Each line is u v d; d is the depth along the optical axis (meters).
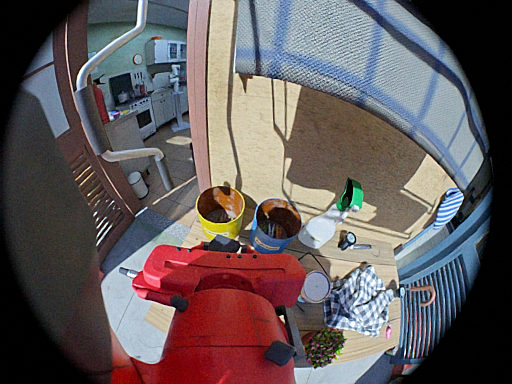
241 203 0.416
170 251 0.160
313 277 0.296
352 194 0.250
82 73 0.051
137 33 0.079
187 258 0.154
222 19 0.160
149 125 2.252
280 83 0.240
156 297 0.094
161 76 2.450
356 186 0.256
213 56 0.226
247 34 0.063
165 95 2.389
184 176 1.748
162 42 1.680
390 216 0.354
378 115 0.071
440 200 0.205
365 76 0.055
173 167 1.854
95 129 0.095
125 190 1.076
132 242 1.056
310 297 0.259
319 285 0.280
